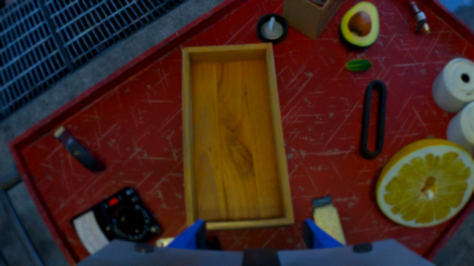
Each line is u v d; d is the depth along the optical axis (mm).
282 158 524
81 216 449
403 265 71
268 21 730
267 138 584
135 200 482
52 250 941
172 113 612
